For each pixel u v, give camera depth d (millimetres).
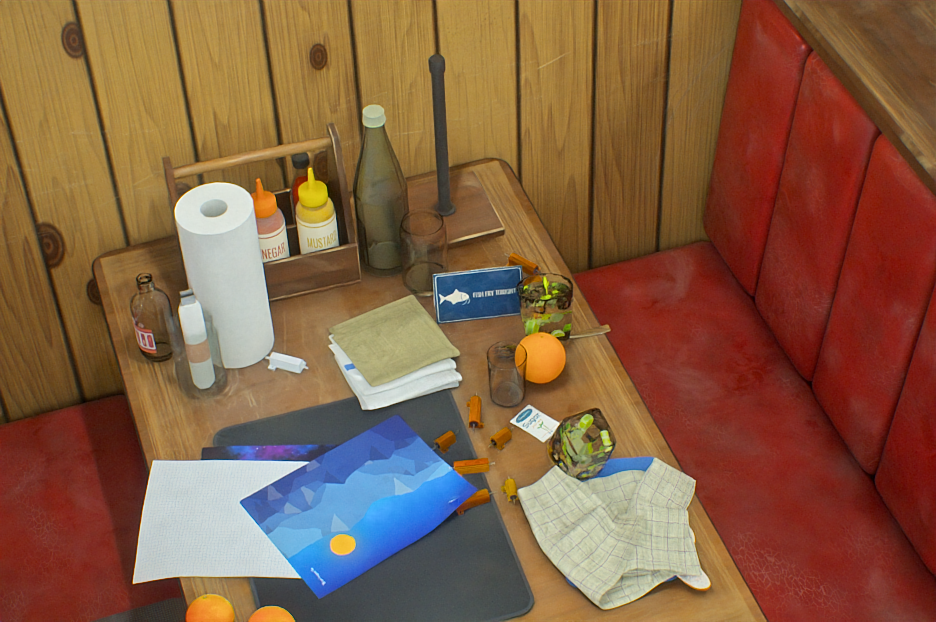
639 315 3177
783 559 2768
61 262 2897
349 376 2665
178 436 2606
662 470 2491
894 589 2722
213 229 2513
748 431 2970
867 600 2709
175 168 2676
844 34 2733
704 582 2373
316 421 2613
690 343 3122
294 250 2853
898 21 2754
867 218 2691
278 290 2789
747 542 2795
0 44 2580
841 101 2705
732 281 3240
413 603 2369
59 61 2634
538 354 2604
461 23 2839
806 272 2923
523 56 2929
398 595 2380
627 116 3098
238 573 2415
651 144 3164
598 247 3299
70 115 2707
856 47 2708
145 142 2790
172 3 2633
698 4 2978
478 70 2917
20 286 2902
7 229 2814
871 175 2654
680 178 3248
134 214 2880
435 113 2771
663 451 2553
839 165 2744
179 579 2417
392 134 2949
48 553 2832
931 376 2596
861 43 2715
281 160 2907
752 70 2971
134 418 2636
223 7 2668
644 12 2951
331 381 2676
